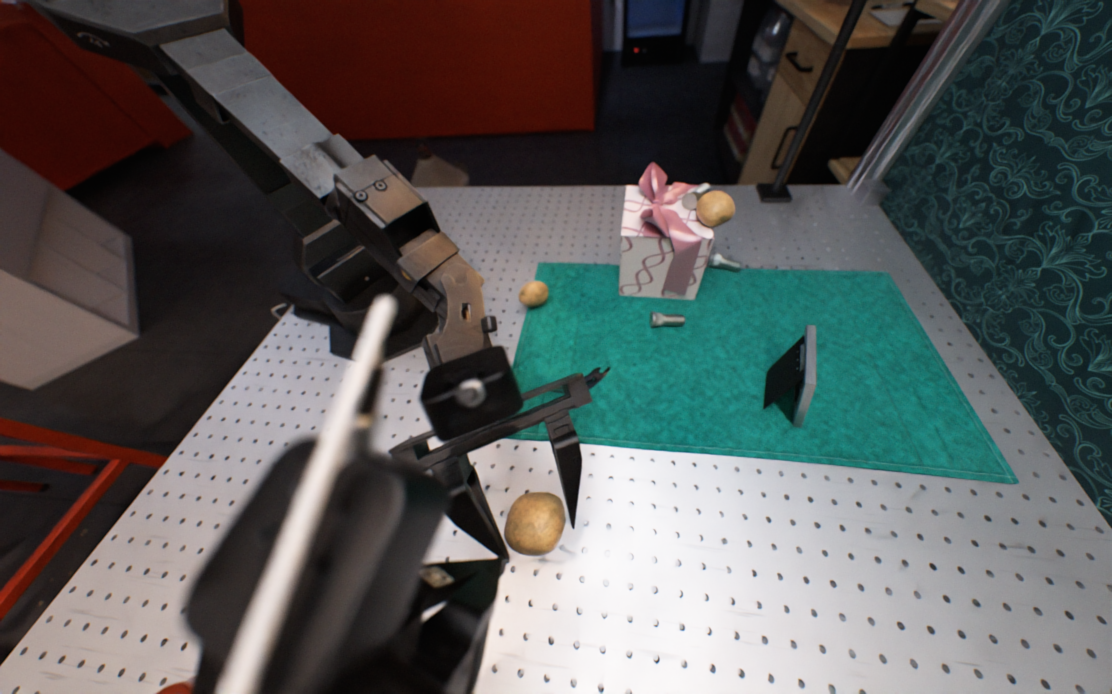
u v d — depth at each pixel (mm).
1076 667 283
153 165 2728
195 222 2148
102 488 876
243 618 75
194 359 1463
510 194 788
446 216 753
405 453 231
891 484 373
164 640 340
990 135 465
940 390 429
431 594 152
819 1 1122
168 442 1234
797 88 1137
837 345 479
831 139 1105
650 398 452
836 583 326
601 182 2074
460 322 241
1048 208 397
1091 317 357
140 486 1143
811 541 348
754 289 553
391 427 459
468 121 2516
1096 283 354
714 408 437
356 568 76
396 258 239
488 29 2062
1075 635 294
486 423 163
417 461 231
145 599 361
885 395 430
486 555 362
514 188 803
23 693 322
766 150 1363
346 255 470
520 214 737
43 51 2263
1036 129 413
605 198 749
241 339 1513
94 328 1452
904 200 603
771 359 473
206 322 1595
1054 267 389
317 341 561
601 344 510
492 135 2592
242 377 528
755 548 348
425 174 1695
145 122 2765
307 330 577
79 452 929
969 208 489
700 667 299
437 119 2523
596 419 440
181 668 325
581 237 673
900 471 378
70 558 1025
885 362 458
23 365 1371
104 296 1668
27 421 1335
